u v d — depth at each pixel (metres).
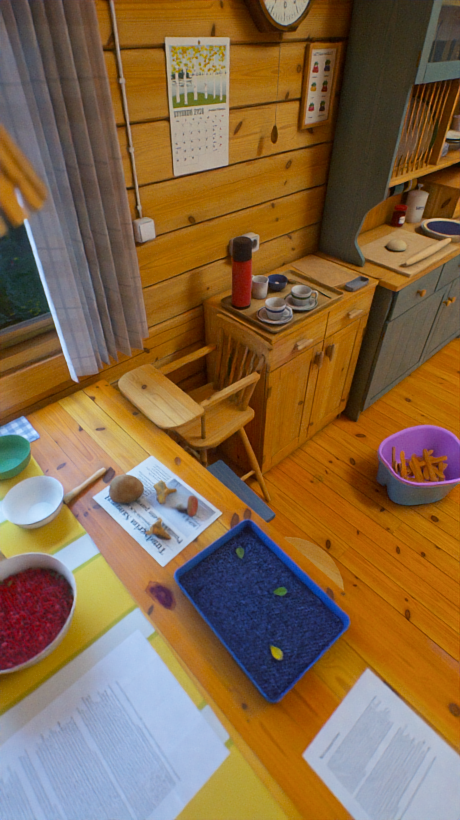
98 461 1.290
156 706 0.834
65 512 1.156
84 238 1.181
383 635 0.935
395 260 2.005
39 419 1.420
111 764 0.770
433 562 1.840
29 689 0.854
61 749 0.785
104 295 1.273
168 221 1.465
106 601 0.982
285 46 1.435
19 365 1.356
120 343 1.447
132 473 1.254
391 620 1.663
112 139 1.092
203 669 0.884
